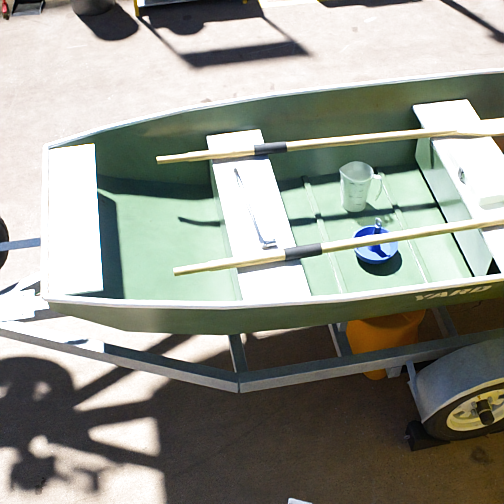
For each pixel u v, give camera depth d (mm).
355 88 3245
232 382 2789
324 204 3248
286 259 2650
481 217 2839
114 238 2883
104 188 3053
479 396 2853
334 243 2680
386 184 3324
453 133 3156
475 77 3345
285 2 5650
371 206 3244
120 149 3069
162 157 2992
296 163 3331
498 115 3436
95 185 2787
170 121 3092
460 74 3323
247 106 3165
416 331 3275
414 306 2752
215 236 3064
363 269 2996
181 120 3108
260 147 3034
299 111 3231
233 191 2919
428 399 2789
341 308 2583
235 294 2831
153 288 2773
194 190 3242
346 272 2985
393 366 2923
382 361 2874
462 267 3009
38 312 3019
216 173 2989
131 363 2876
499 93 3396
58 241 2589
